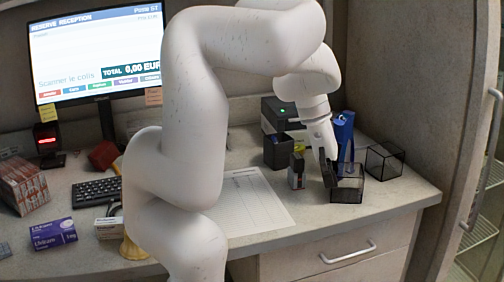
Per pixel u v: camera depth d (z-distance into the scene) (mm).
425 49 1064
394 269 1127
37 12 1110
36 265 782
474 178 994
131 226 603
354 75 1461
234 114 1452
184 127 498
